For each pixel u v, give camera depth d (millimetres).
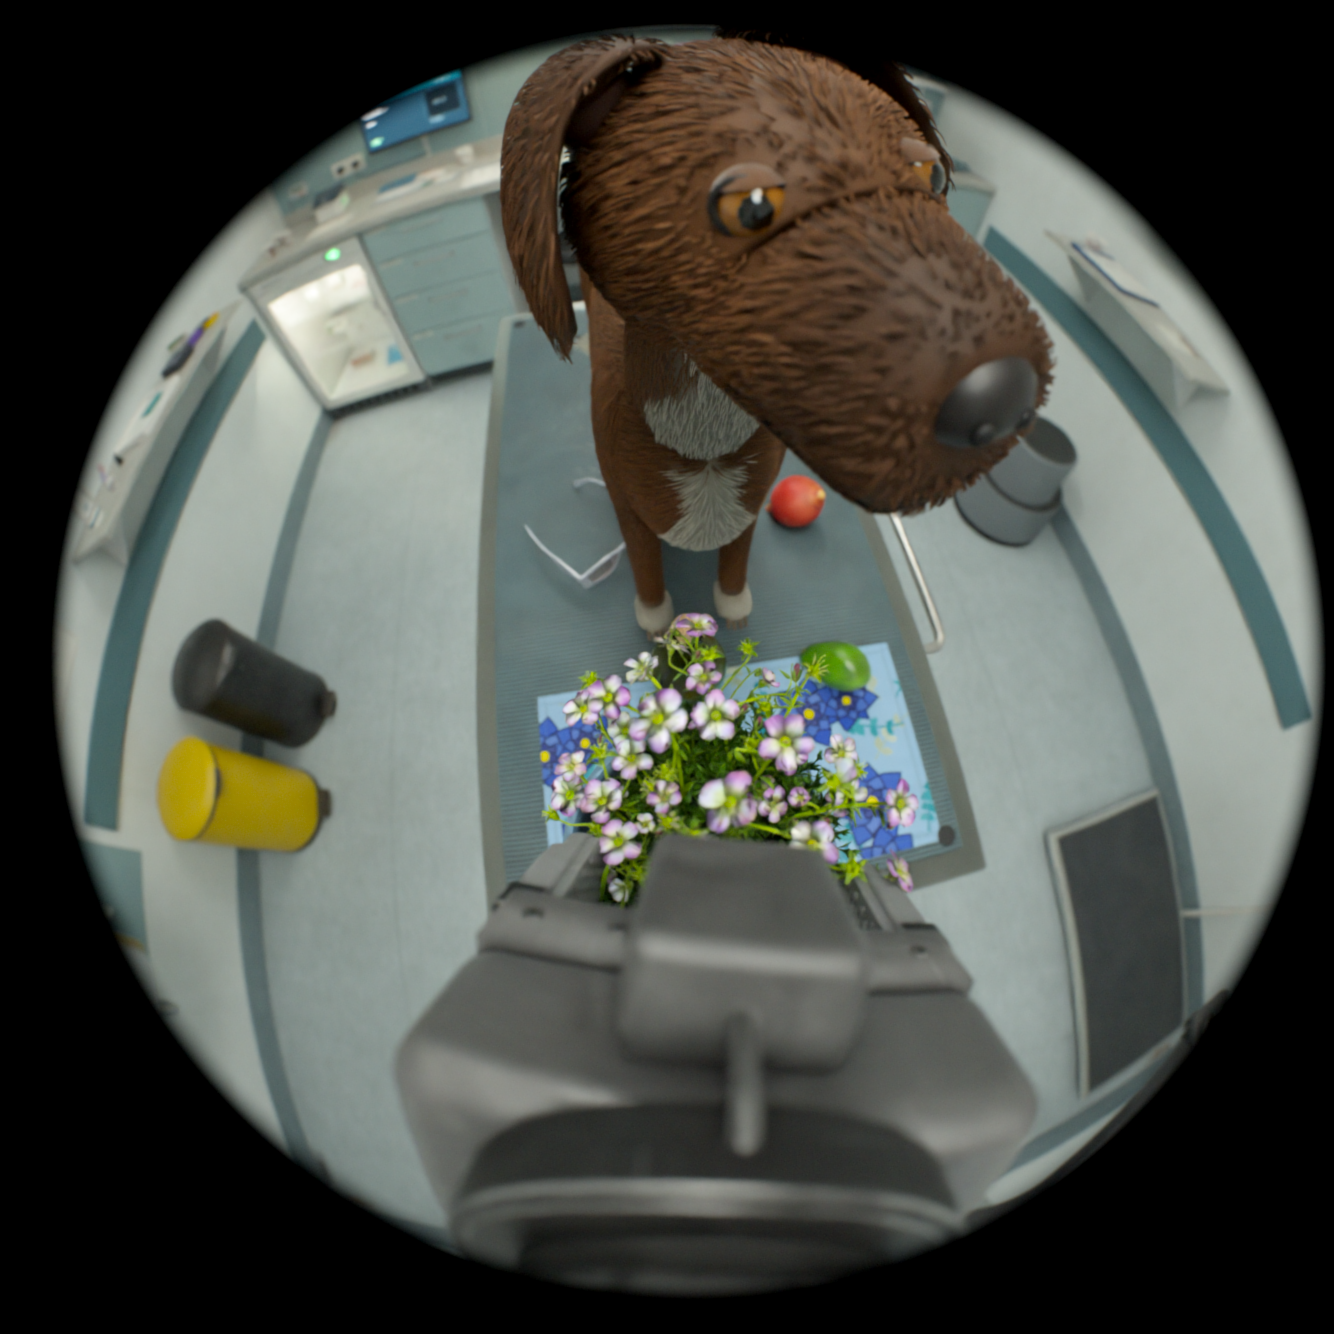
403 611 1602
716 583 615
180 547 1099
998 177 1263
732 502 326
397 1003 1145
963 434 85
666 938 54
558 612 631
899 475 100
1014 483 1477
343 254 1281
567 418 763
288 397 1643
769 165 75
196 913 943
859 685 542
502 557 664
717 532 352
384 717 1463
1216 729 1052
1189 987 1012
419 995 1158
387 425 1965
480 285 1602
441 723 1455
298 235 1269
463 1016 57
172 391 835
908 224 75
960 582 1615
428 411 1982
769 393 105
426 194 1227
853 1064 55
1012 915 1215
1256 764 886
